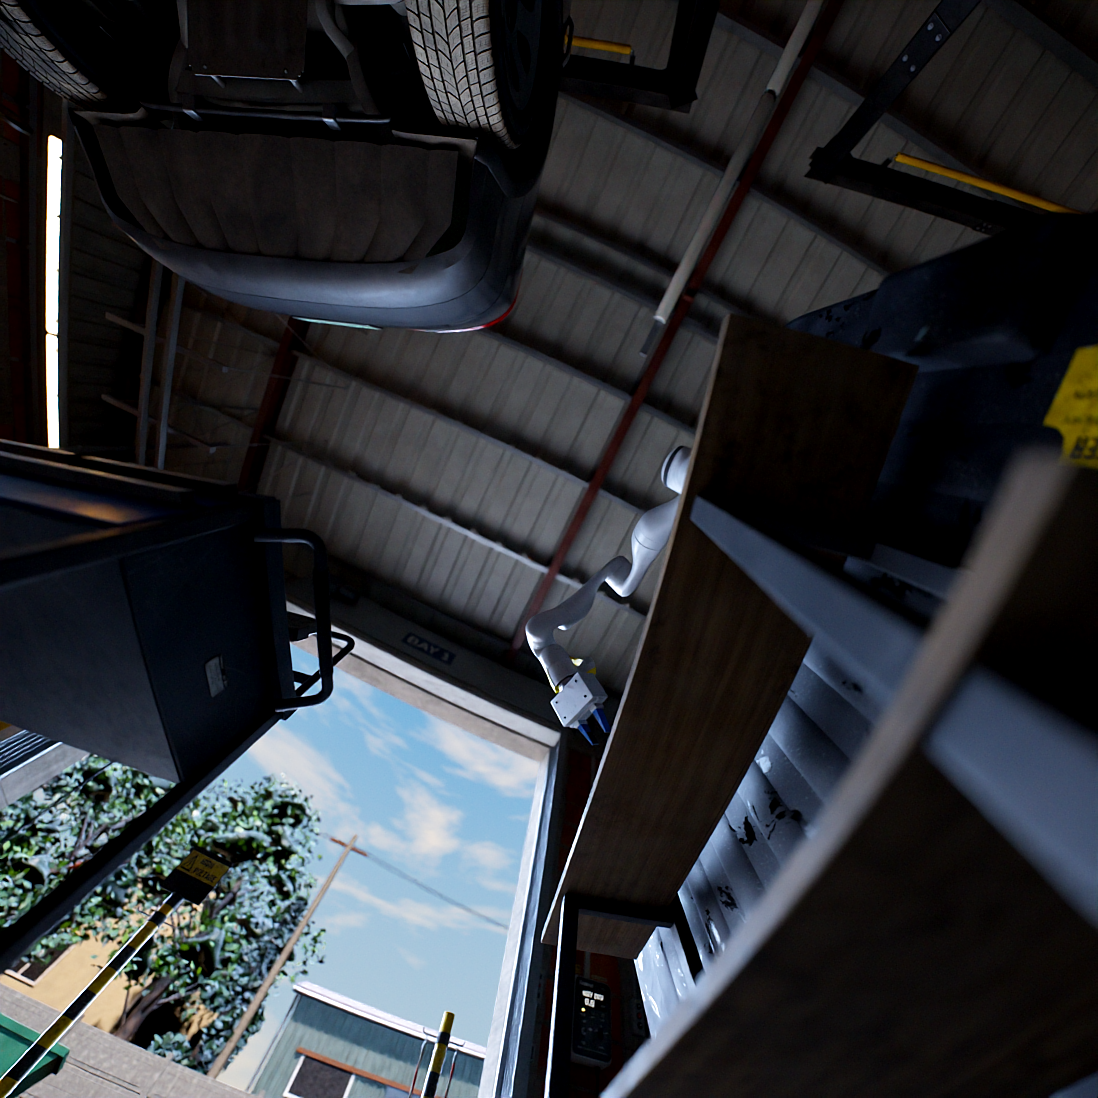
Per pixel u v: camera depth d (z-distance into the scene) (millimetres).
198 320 4327
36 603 480
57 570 358
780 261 3759
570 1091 1835
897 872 170
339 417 4529
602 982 2392
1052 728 100
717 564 611
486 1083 1811
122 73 1191
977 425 454
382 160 1218
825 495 558
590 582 1134
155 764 569
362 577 4784
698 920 884
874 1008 216
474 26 873
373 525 4806
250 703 711
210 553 567
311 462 4659
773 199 3407
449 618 4847
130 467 597
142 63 1285
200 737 599
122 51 1271
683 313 3941
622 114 3288
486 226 1343
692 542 604
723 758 737
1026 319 372
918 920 182
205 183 1302
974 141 3019
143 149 1246
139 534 438
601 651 5077
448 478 4650
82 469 531
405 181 1242
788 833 675
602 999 2206
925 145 3072
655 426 4458
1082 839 87
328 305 1623
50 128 2794
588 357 4318
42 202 2970
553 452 4543
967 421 468
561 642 5039
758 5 2872
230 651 642
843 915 184
